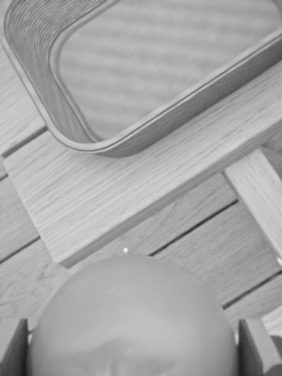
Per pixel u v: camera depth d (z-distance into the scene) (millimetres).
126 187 683
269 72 679
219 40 695
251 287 1077
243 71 633
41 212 698
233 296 1079
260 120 667
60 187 700
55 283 1157
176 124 665
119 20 730
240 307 1072
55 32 735
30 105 735
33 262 1178
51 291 1155
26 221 1202
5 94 747
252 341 203
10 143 729
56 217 692
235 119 674
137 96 700
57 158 710
